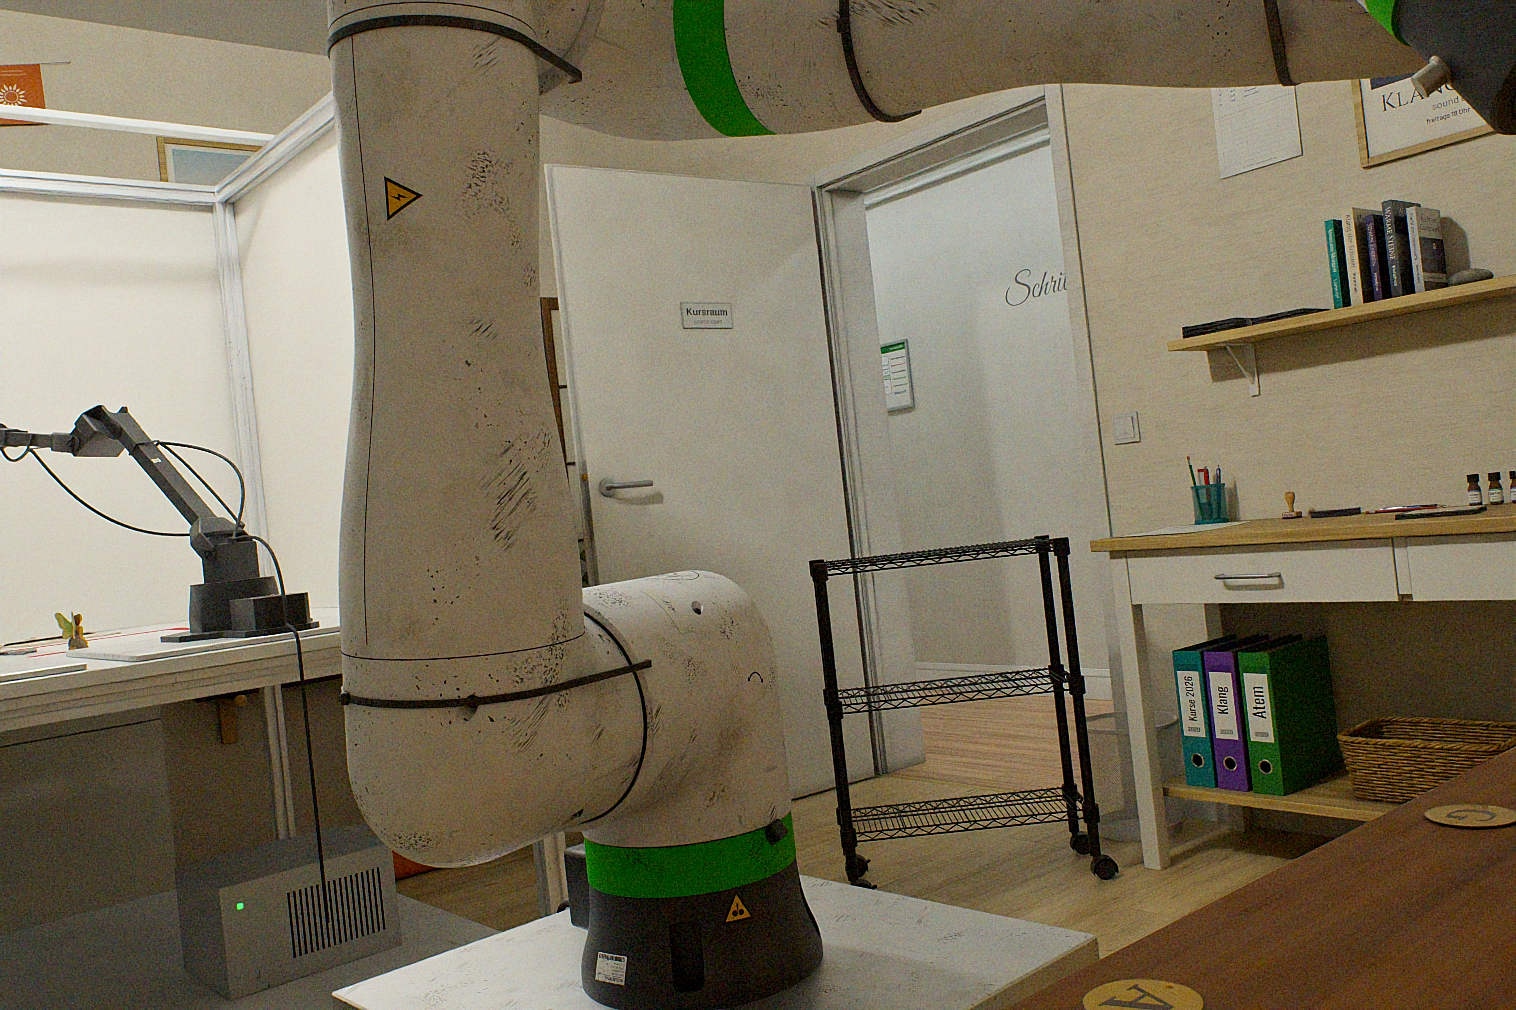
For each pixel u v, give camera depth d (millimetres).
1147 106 3295
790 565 4081
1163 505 3349
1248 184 3096
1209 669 2906
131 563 2872
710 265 3983
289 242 2802
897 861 3240
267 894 2111
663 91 746
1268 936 365
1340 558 2549
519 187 632
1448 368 2771
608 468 3716
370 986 841
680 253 3920
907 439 5986
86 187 2837
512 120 626
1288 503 2990
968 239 5602
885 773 4271
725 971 743
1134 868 2975
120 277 2905
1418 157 2786
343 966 2174
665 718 695
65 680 1615
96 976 2266
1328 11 544
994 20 643
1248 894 402
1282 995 324
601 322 3738
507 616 608
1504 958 332
